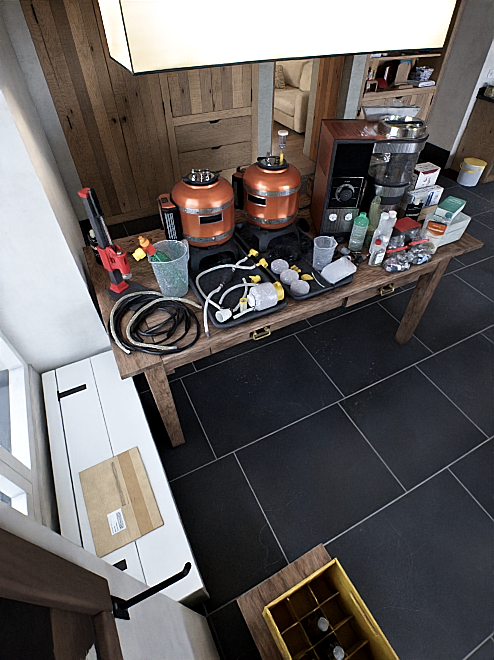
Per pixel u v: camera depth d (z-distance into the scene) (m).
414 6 1.173
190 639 0.765
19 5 2.202
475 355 2.337
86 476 1.331
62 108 2.690
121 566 1.129
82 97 2.703
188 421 2.005
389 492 1.731
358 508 1.680
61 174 2.998
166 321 1.450
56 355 1.701
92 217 1.329
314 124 4.343
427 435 1.941
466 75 3.842
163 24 0.910
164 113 3.042
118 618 0.364
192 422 2.001
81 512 1.245
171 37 0.937
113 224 3.588
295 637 1.012
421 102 4.221
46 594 0.199
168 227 1.572
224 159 3.589
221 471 1.807
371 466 1.823
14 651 0.163
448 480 1.768
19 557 0.184
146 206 3.545
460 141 4.260
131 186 3.344
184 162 3.422
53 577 0.213
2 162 1.093
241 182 1.726
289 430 1.966
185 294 1.598
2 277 1.333
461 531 1.603
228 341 1.489
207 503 1.698
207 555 1.545
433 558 1.530
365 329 2.504
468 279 2.902
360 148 1.557
